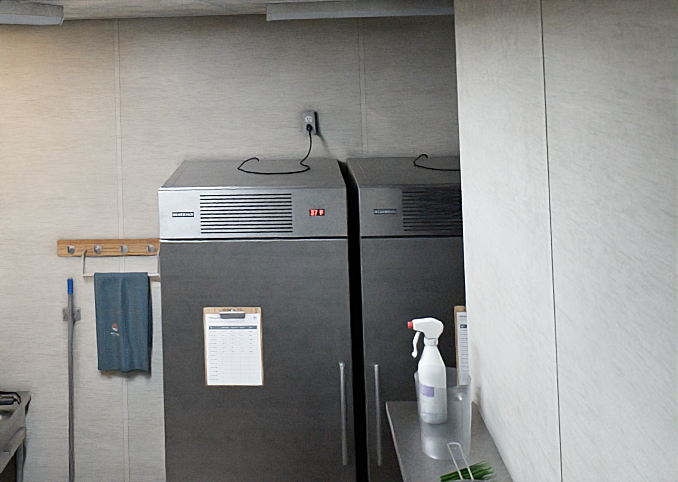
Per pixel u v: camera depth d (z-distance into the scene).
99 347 4.222
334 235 3.469
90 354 4.319
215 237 3.503
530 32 1.691
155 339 4.298
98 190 4.346
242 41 4.321
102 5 2.732
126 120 4.349
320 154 4.272
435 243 3.427
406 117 4.248
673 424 1.092
